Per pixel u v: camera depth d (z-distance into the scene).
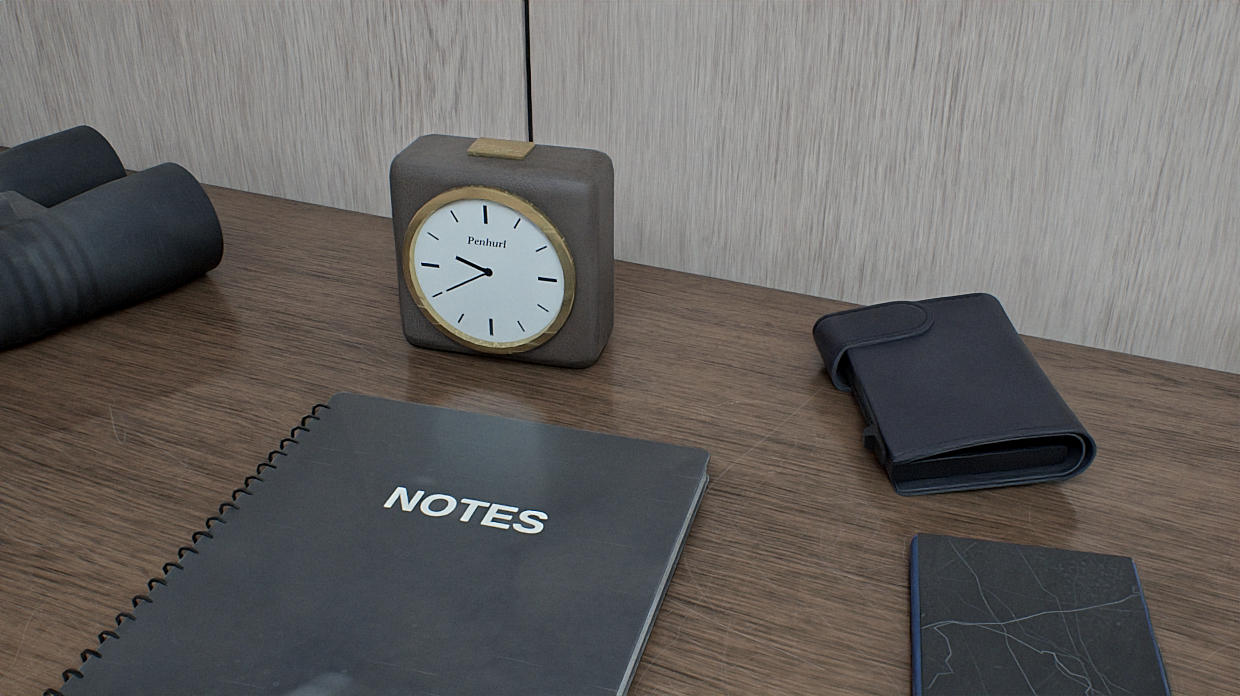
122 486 0.451
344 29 0.626
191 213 0.565
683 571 0.411
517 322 0.514
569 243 0.491
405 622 0.371
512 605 0.378
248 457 0.467
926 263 0.563
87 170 0.605
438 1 0.598
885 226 0.562
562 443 0.455
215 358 0.532
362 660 0.357
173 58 0.678
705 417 0.494
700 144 0.579
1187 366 0.531
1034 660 0.364
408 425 0.465
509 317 0.514
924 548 0.409
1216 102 0.486
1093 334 0.548
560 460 0.446
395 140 0.645
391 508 0.420
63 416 0.491
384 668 0.355
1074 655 0.366
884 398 0.469
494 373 0.522
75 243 0.533
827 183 0.564
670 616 0.392
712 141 0.576
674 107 0.576
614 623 0.372
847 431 0.485
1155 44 0.485
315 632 0.367
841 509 0.441
